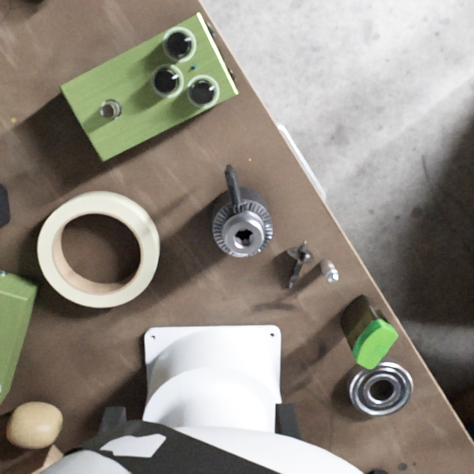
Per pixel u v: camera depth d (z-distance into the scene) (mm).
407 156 1398
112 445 93
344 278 539
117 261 527
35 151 493
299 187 511
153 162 500
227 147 498
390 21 1300
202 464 82
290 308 547
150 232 494
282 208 516
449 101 1360
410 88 1348
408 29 1307
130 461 87
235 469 79
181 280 535
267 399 490
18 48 467
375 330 478
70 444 586
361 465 606
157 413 491
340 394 579
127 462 87
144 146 495
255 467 79
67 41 467
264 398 489
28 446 531
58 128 488
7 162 495
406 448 602
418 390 580
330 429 591
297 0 1280
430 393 582
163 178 504
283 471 86
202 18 465
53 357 555
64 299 537
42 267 501
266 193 511
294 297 544
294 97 1345
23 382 563
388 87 1345
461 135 1386
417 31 1309
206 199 511
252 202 461
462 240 1470
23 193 504
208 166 502
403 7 1292
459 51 1325
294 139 1376
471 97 1359
